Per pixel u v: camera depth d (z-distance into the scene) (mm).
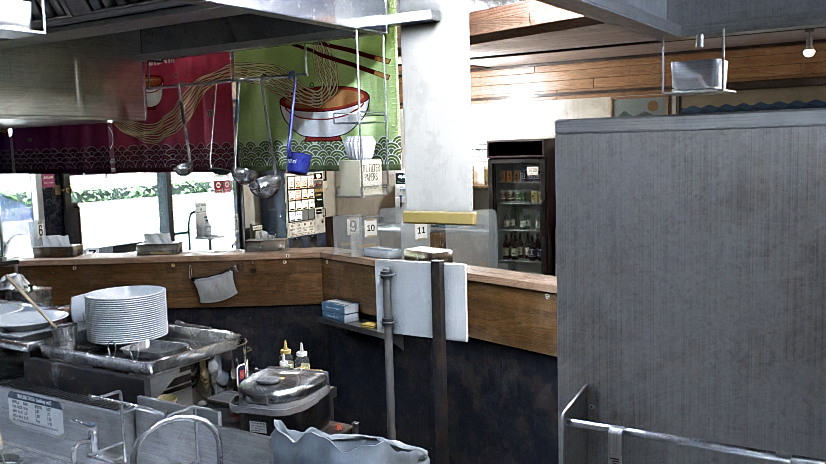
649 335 1073
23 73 2835
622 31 5971
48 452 2571
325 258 4900
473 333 3998
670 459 1076
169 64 3330
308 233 8740
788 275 976
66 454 2547
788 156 963
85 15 2309
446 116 2627
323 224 8951
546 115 8215
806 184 955
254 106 3096
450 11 2580
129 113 3212
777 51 7037
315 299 4980
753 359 1007
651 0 1597
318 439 2399
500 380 3928
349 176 2605
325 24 2405
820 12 1508
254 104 3094
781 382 993
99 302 2911
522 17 3219
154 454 2514
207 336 3026
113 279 4971
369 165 2627
